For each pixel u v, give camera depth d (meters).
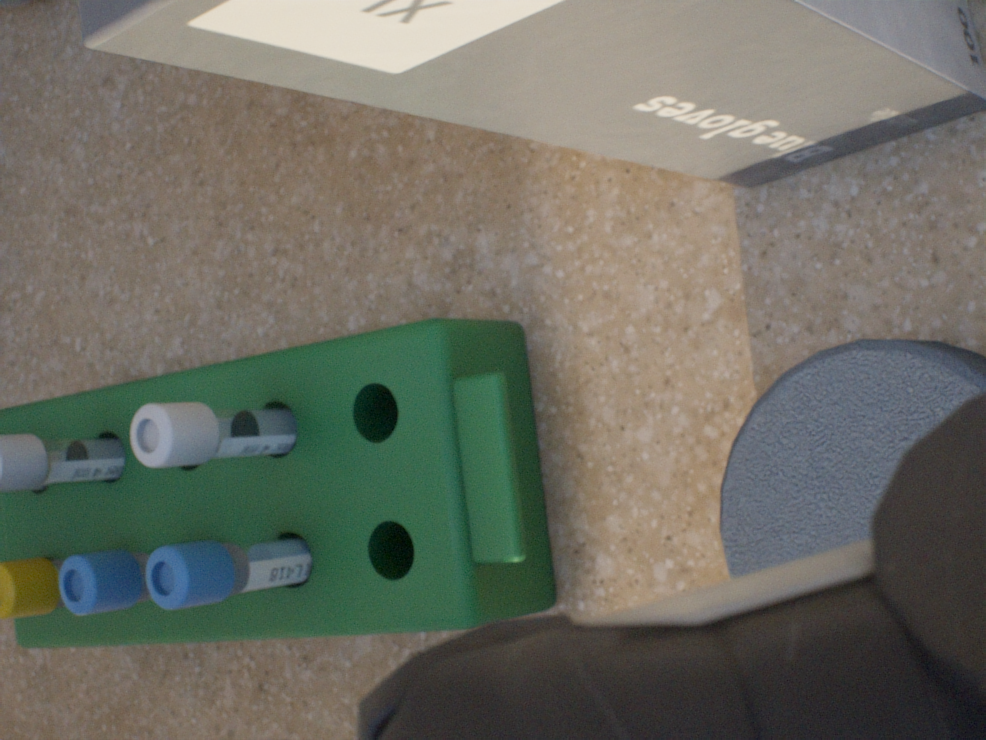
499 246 0.430
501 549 0.382
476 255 0.435
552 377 0.420
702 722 0.050
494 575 0.394
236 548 0.396
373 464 0.402
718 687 0.051
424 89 0.258
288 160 0.476
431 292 0.444
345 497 0.408
